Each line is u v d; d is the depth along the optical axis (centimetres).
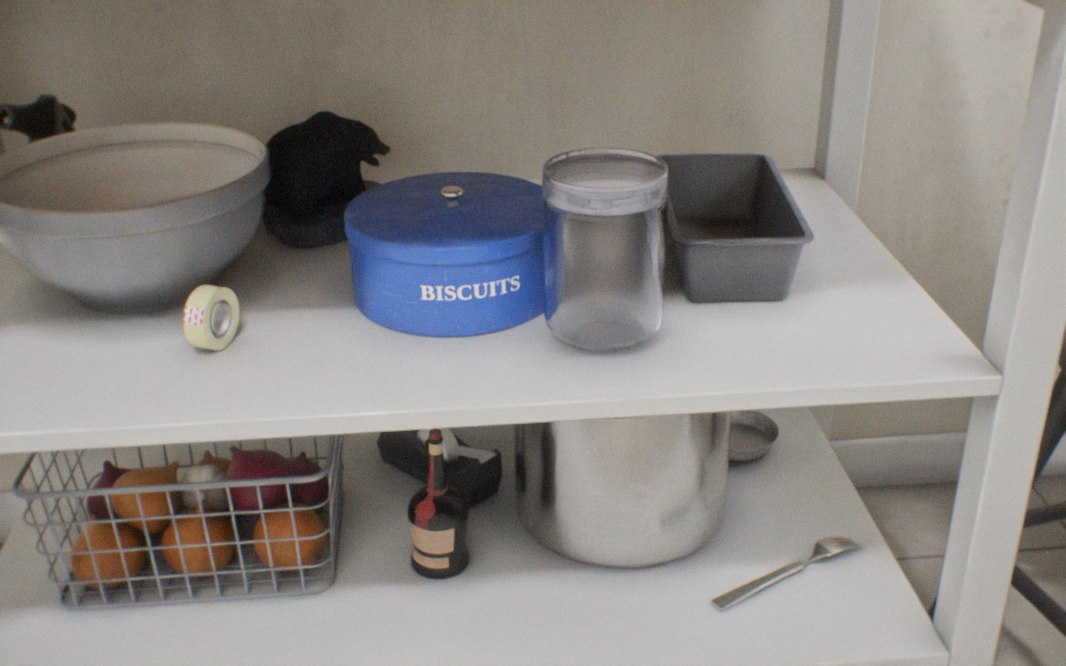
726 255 105.4
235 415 91.3
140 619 114.8
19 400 93.7
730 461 138.9
